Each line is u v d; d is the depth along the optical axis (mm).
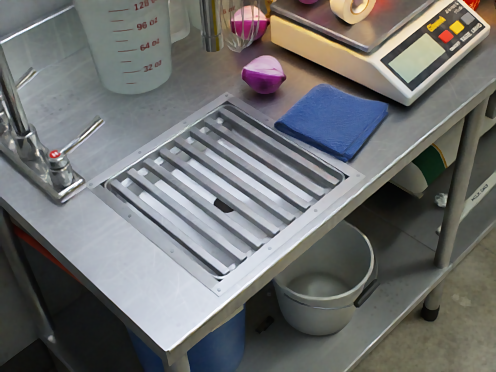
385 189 2092
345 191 1183
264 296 1852
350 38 1311
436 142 2049
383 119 1304
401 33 1357
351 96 1334
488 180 2074
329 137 1254
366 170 1216
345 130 1266
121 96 1389
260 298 1849
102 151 1282
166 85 1406
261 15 1480
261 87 1332
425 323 2052
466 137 1565
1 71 1118
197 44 1497
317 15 1369
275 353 1735
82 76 1440
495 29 1480
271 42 1488
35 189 1224
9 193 1221
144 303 1049
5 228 1521
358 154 1244
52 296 1863
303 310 1669
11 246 1560
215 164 1247
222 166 1243
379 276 1878
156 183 1301
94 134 1315
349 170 1216
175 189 1226
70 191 1193
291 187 1276
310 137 1256
